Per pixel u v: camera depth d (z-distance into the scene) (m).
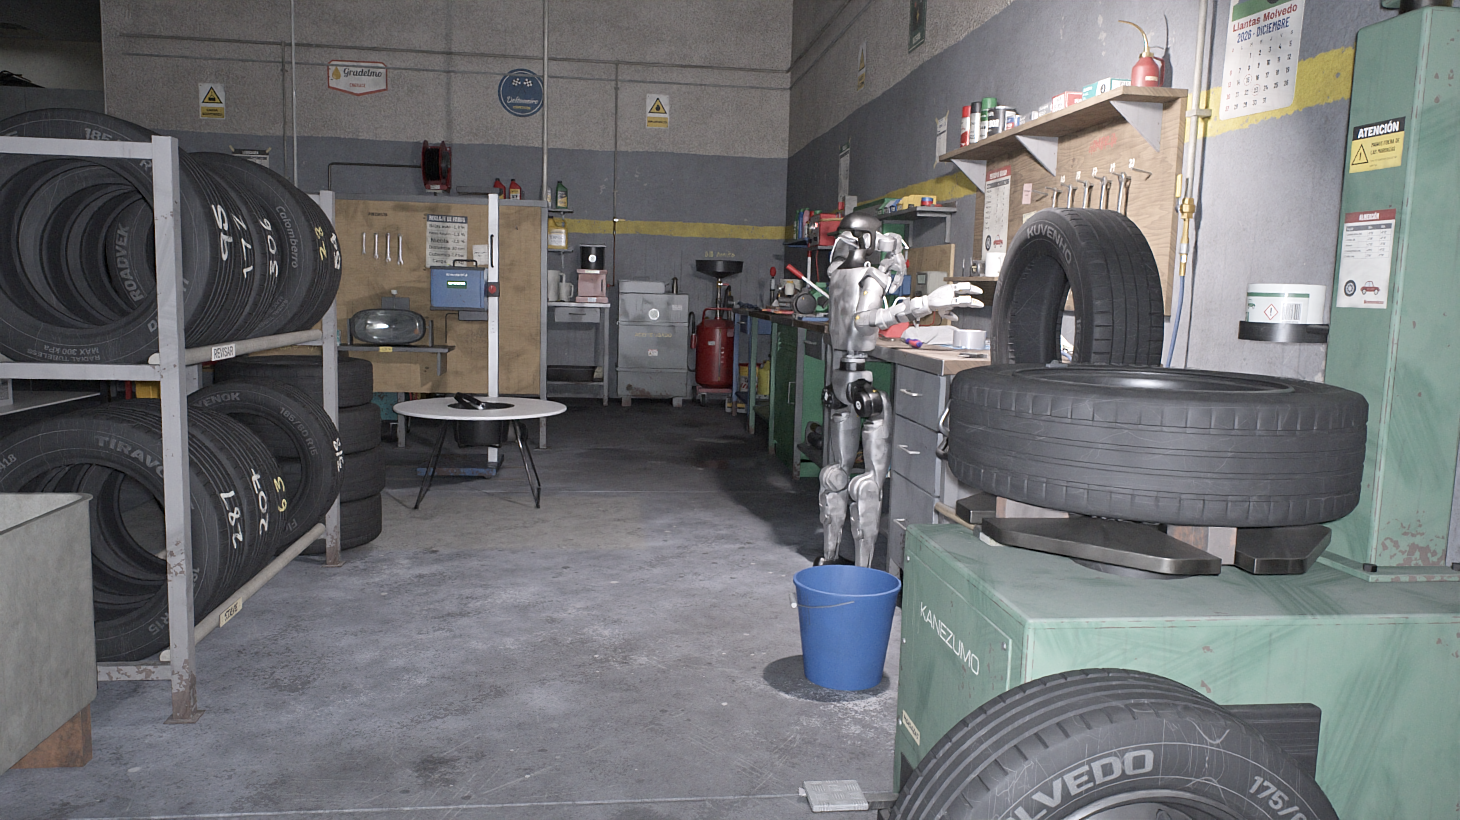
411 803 2.028
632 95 9.062
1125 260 2.244
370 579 3.523
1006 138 3.729
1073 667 1.352
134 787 2.060
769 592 3.505
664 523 4.477
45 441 2.324
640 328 8.678
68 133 2.255
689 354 9.398
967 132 4.326
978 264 4.192
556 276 8.946
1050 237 2.410
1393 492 1.608
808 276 7.358
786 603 3.388
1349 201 1.674
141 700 2.478
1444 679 1.424
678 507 4.808
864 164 6.510
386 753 2.238
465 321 6.195
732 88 9.162
